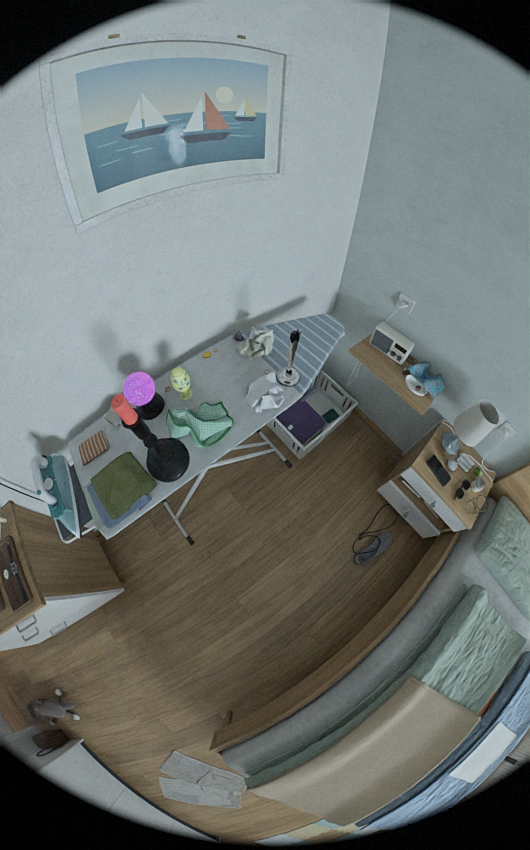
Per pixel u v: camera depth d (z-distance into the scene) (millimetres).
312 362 877
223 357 870
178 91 205
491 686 386
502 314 657
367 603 1165
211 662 954
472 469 1021
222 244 661
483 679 434
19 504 659
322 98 353
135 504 590
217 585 1208
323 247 955
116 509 569
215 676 905
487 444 1003
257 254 778
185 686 843
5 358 389
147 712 679
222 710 772
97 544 1116
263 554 1317
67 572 708
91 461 650
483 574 802
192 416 679
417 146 468
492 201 425
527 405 725
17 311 355
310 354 896
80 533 546
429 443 1089
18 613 391
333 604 1170
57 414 630
